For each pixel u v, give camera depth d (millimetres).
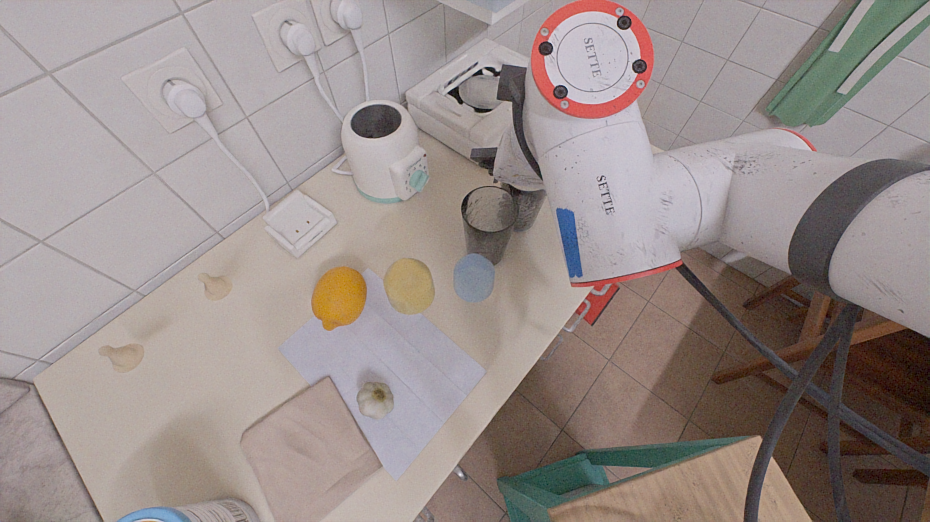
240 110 535
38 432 489
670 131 1378
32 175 400
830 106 976
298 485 436
